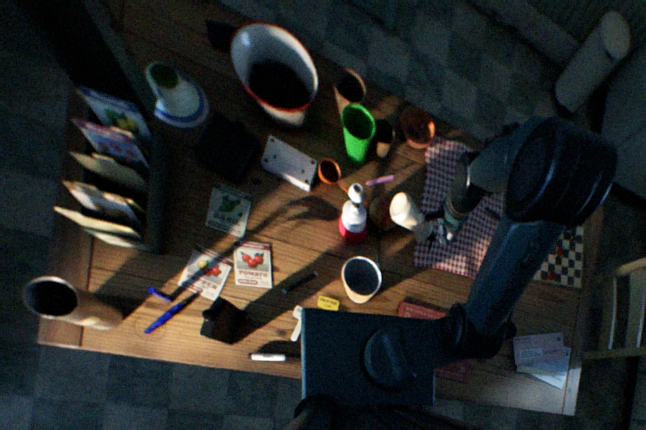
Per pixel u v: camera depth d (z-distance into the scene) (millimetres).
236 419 1317
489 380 925
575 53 1754
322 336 498
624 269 1113
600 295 2089
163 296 590
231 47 571
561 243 991
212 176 634
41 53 1030
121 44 455
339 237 736
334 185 724
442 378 865
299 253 706
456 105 1603
